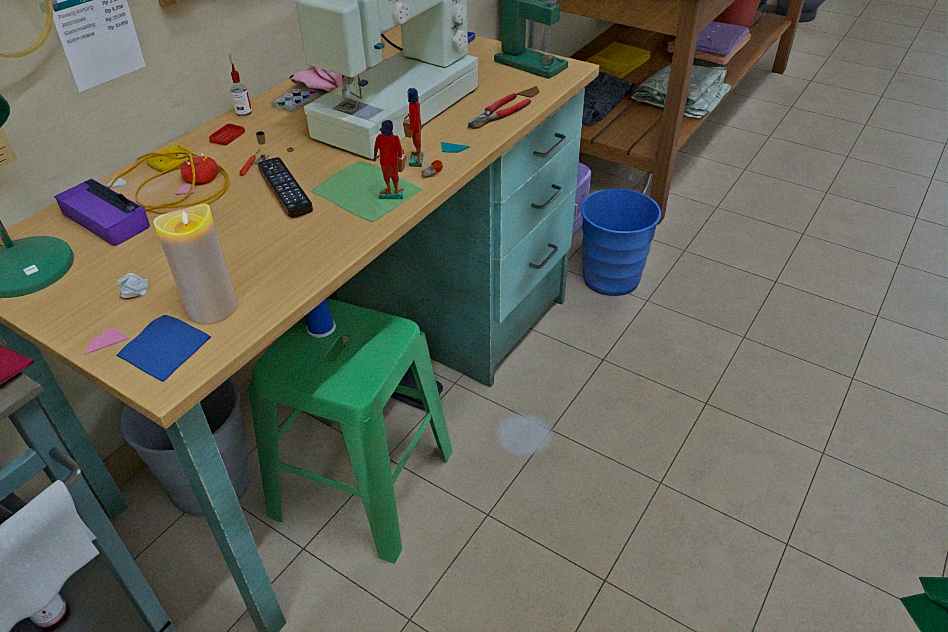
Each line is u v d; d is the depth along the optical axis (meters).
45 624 1.279
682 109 2.317
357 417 1.397
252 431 1.937
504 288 1.830
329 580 1.625
